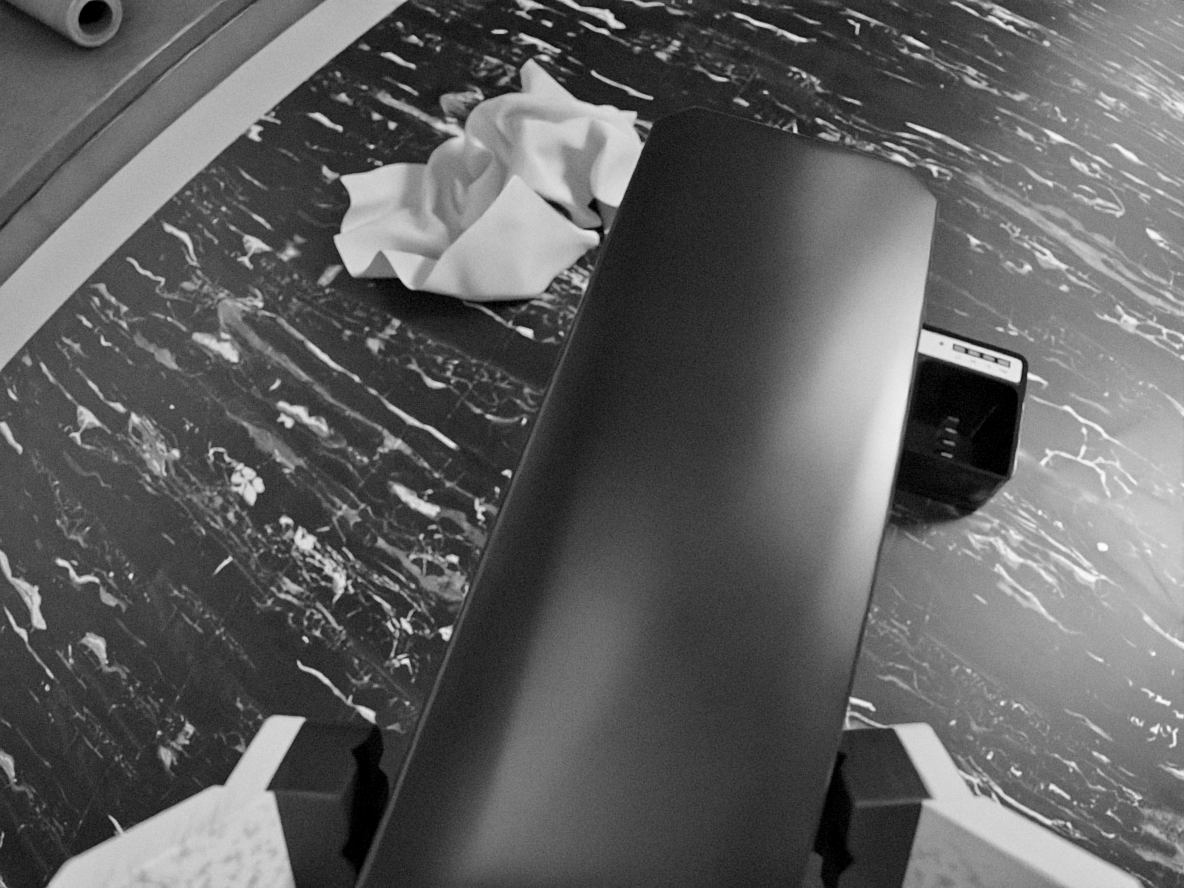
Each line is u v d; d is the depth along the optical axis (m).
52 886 0.064
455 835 0.083
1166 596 0.301
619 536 0.096
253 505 0.343
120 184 0.441
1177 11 0.471
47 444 0.364
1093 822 0.266
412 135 0.436
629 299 0.109
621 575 0.094
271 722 0.097
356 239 0.375
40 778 0.294
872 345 0.106
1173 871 0.255
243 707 0.305
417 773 0.085
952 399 0.334
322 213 0.414
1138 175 0.401
